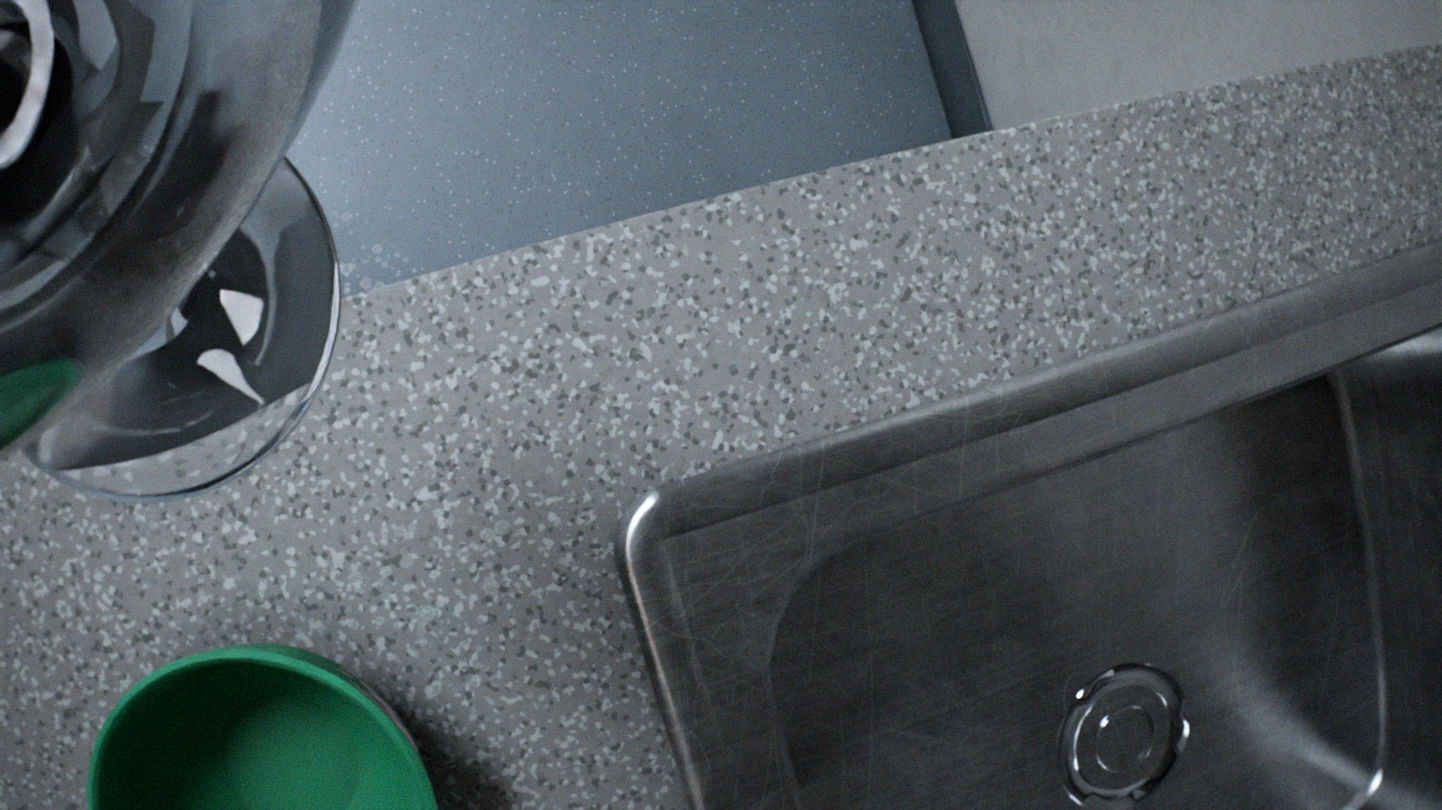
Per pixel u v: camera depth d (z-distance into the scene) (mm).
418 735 381
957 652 599
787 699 582
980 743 603
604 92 1285
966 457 415
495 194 1264
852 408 409
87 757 358
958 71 1291
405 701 380
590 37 1281
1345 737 656
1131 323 430
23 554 353
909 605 594
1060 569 610
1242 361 438
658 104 1297
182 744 346
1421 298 458
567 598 391
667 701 394
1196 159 435
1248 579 635
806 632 583
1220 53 834
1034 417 419
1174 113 433
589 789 393
